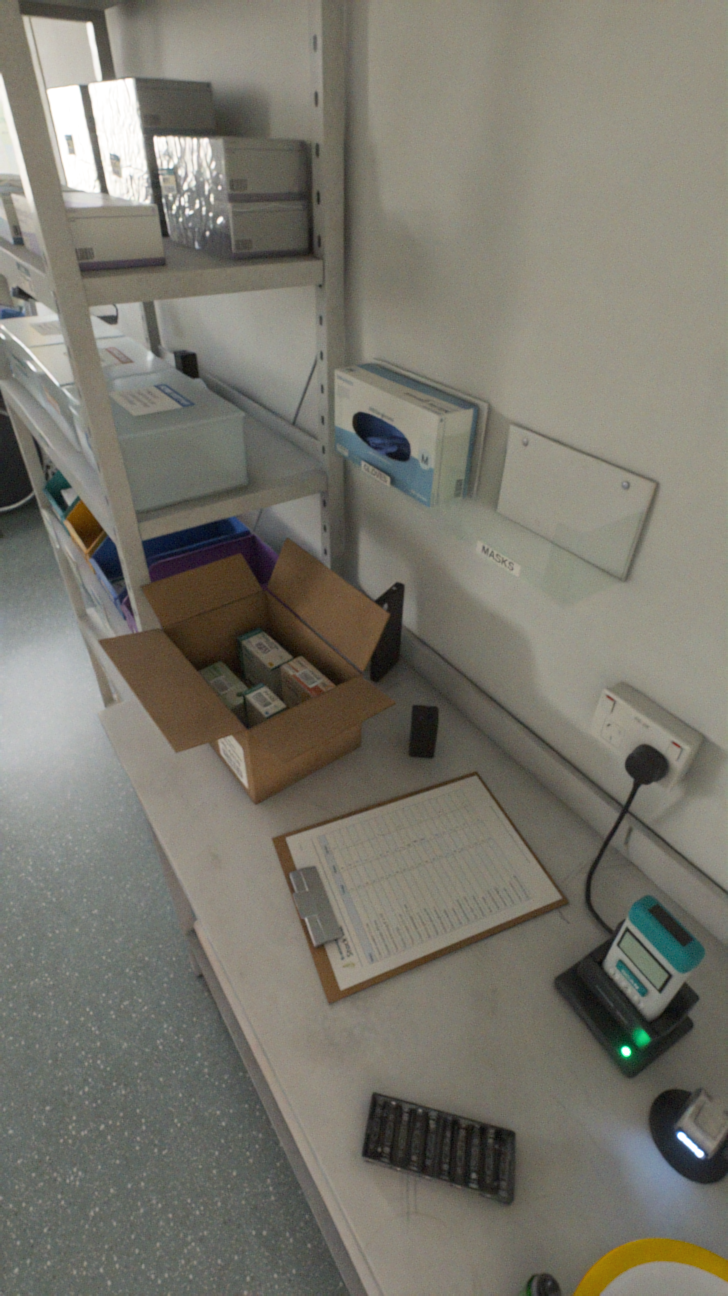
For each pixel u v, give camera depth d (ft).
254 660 3.389
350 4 2.520
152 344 5.383
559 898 2.609
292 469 3.663
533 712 3.048
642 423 2.086
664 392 1.991
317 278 2.990
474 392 2.660
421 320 2.778
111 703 7.044
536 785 3.081
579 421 2.282
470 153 2.287
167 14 3.662
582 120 1.923
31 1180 4.202
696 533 2.059
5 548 10.545
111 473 2.909
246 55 3.180
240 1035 4.218
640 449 2.122
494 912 2.557
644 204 1.856
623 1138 2.000
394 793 3.030
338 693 2.844
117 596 4.197
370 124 2.642
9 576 9.880
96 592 4.565
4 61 2.047
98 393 2.703
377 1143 1.972
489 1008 2.287
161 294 2.654
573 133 1.959
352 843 2.797
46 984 5.152
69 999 5.065
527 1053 2.177
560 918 2.555
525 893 2.624
